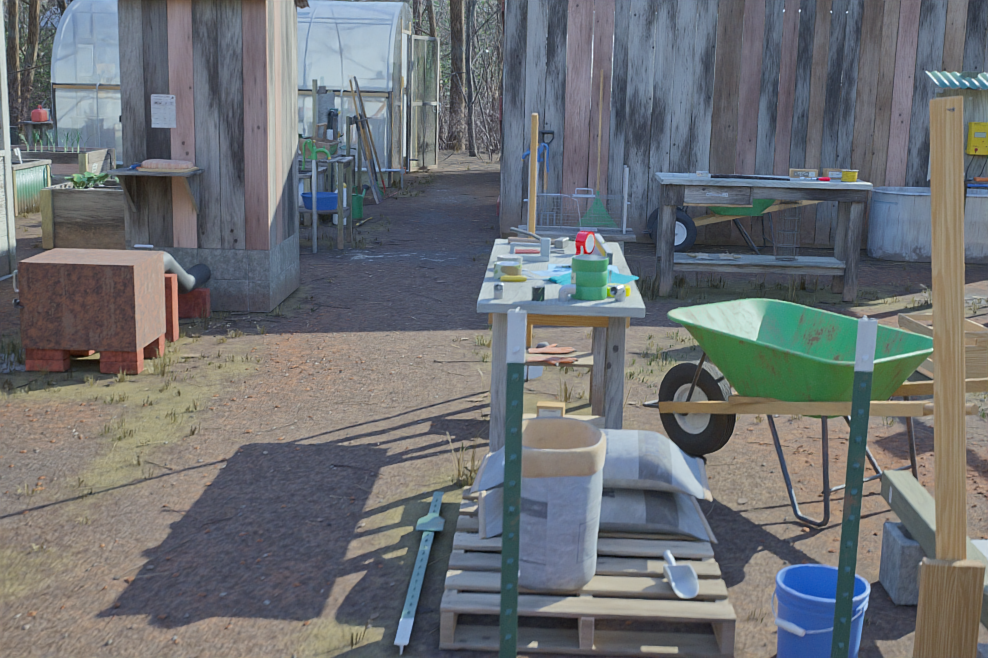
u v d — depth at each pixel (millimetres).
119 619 3517
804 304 8637
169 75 7613
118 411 5583
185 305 7641
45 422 5385
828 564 4033
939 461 2739
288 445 5147
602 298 4378
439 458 5024
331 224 12190
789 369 4369
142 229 7808
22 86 24941
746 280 9591
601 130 11361
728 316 4977
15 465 4809
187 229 7798
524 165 11447
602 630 3513
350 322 7646
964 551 2777
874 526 4386
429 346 7022
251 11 7519
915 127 11255
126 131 7690
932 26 11076
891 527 3823
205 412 5602
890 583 3781
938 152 2607
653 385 6241
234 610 3573
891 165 11330
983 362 6544
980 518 4470
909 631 3558
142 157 7718
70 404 5679
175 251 7827
